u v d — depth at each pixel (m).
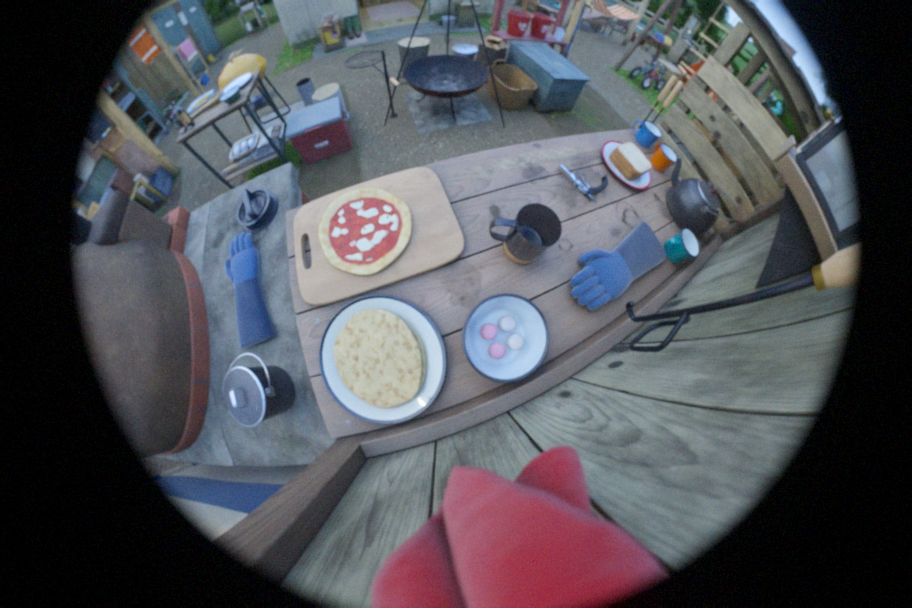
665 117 0.658
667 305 0.391
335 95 1.564
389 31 2.761
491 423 0.292
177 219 0.445
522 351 0.393
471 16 2.792
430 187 0.503
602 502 0.082
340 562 0.058
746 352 0.115
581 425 0.193
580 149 0.630
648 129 0.628
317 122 1.310
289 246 0.437
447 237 0.460
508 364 0.379
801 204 0.092
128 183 0.796
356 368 0.338
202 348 0.346
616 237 0.517
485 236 0.486
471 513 0.058
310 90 1.726
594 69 2.789
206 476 0.239
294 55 2.473
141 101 1.152
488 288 0.443
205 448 0.245
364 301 0.395
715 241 0.496
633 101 2.528
